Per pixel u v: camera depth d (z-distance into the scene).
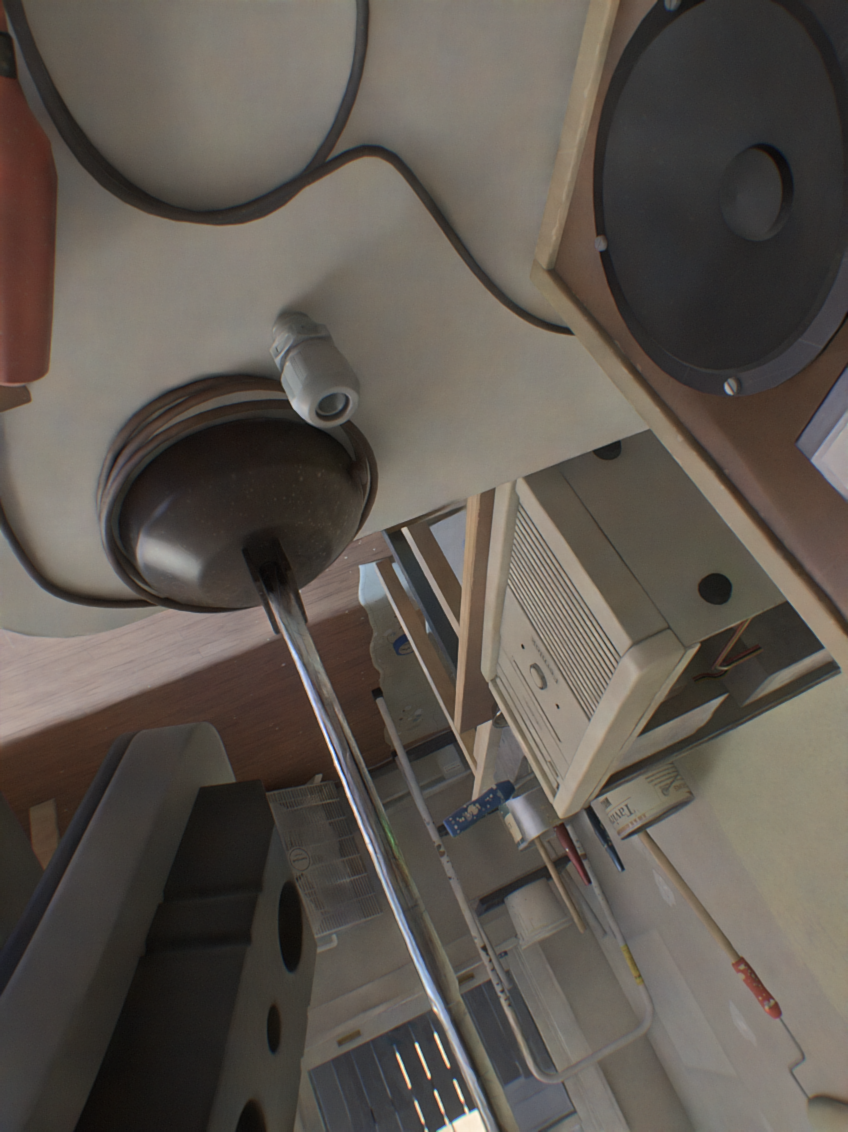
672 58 0.186
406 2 0.185
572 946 2.832
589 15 0.203
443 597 1.254
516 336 0.301
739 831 1.455
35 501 0.262
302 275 0.237
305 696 2.291
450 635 1.113
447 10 0.191
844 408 0.163
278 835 0.056
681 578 0.489
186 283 0.222
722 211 0.203
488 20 0.197
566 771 0.734
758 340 0.190
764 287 0.192
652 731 0.711
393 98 0.204
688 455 0.223
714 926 1.572
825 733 1.094
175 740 0.060
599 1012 2.712
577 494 0.525
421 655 1.709
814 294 0.167
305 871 2.626
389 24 0.187
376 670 2.367
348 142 0.208
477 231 0.252
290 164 0.206
